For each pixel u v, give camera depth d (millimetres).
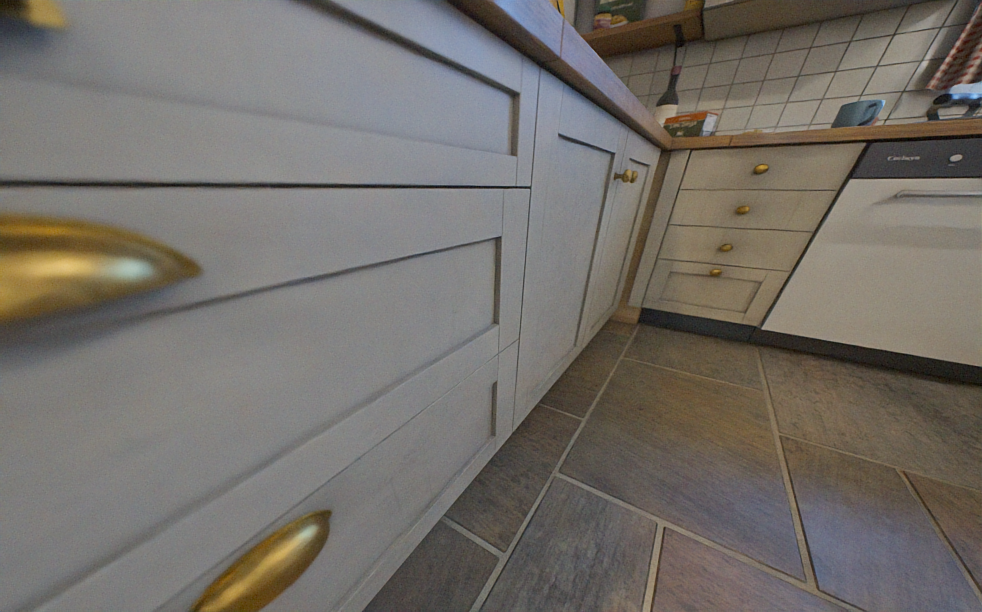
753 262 1085
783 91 1242
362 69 191
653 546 547
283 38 156
